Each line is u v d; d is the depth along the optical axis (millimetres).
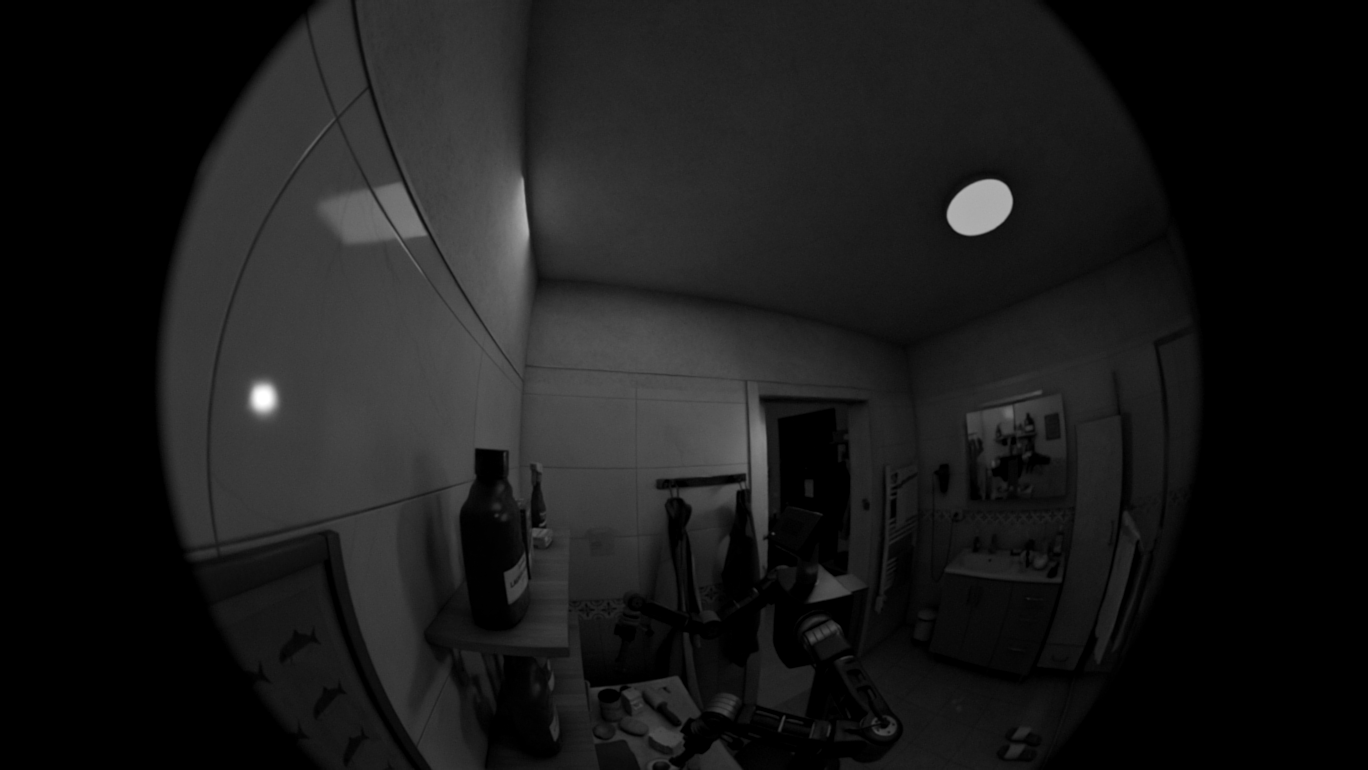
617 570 1136
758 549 1364
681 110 543
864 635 1503
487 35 173
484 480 366
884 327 1865
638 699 655
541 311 1251
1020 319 1165
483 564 300
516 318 933
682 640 999
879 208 807
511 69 306
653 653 1004
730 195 847
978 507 1399
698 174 763
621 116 551
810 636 539
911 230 875
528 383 1175
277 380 74
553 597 418
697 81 460
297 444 93
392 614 165
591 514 1156
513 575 332
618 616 1081
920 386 2069
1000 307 1293
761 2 245
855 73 365
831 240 1031
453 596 331
